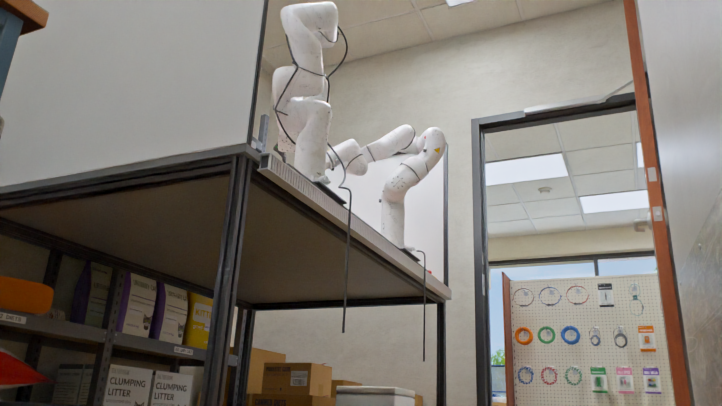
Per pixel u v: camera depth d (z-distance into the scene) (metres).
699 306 0.650
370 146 2.480
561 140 5.418
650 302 4.366
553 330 4.456
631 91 3.412
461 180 3.683
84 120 1.613
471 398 3.221
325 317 3.767
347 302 2.858
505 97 3.745
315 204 1.559
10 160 1.698
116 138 1.530
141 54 1.604
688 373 2.834
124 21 1.690
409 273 2.208
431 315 3.474
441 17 3.872
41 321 2.127
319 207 1.579
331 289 2.663
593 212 7.087
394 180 2.319
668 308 2.085
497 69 3.838
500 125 3.737
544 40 3.762
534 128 5.217
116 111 1.567
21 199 1.641
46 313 2.382
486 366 3.269
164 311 2.717
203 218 1.798
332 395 3.261
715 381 0.599
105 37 1.703
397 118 4.043
